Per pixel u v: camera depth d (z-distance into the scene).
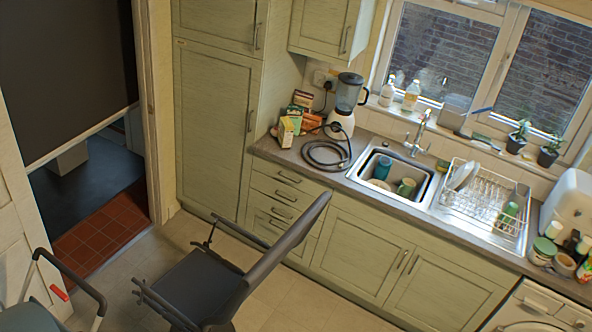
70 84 2.208
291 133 2.174
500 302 1.736
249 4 1.869
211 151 2.588
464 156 2.037
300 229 1.424
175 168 2.918
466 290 1.823
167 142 2.710
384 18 1.992
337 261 2.340
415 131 2.172
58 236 2.734
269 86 2.153
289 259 2.700
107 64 2.361
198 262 2.253
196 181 2.848
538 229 1.681
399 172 2.185
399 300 2.157
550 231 1.528
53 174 3.253
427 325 2.092
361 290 2.312
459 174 1.814
